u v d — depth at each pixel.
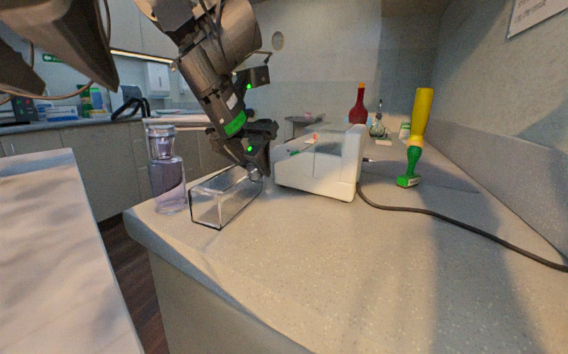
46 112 1.465
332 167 0.326
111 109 2.245
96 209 1.807
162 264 0.307
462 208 0.334
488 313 0.160
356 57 2.944
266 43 3.558
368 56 2.867
